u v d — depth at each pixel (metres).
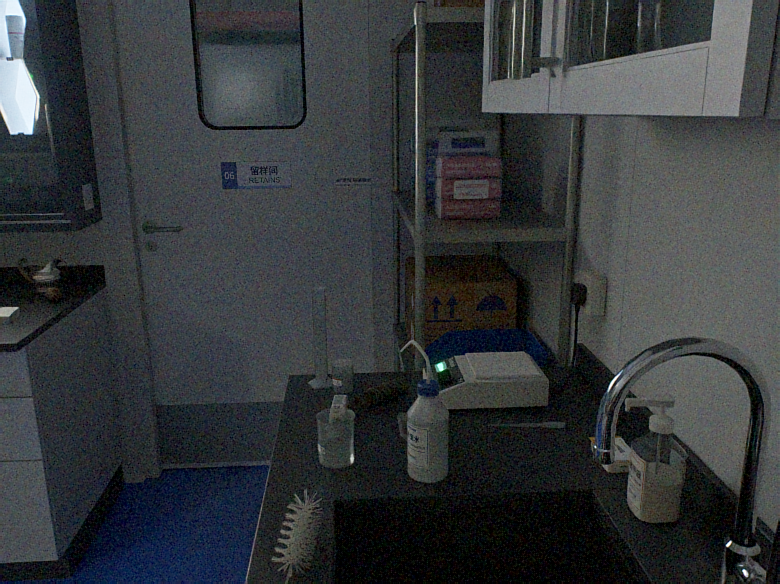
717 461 1.059
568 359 1.772
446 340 2.047
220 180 2.560
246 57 4.283
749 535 0.849
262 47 4.273
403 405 1.458
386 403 1.469
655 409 1.271
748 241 0.962
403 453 1.256
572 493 1.132
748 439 0.826
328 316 2.721
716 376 1.055
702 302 1.092
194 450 2.840
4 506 2.061
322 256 2.656
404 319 2.687
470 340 2.051
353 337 2.750
